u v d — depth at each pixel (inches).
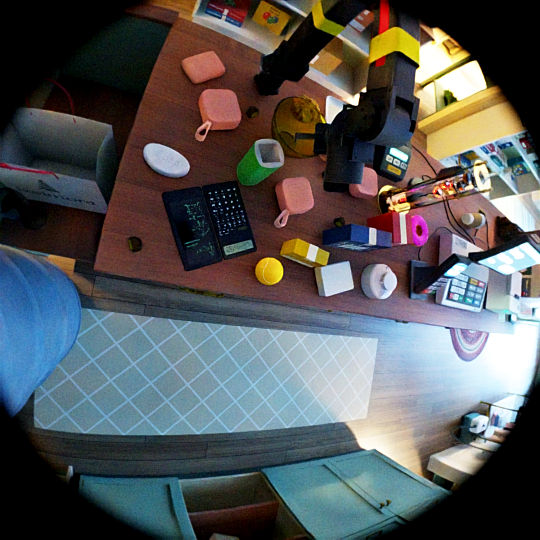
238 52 23.74
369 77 12.62
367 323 77.96
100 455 46.40
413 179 33.22
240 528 43.67
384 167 29.71
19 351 21.83
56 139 22.18
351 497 50.00
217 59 21.61
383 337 80.79
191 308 56.09
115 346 49.24
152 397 51.61
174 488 45.54
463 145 82.57
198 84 21.93
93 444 46.06
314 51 18.31
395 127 12.42
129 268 19.15
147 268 19.70
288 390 65.27
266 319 63.62
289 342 65.97
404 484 55.10
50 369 35.01
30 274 30.45
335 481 55.71
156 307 53.06
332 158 15.72
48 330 30.29
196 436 55.04
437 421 93.83
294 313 67.11
